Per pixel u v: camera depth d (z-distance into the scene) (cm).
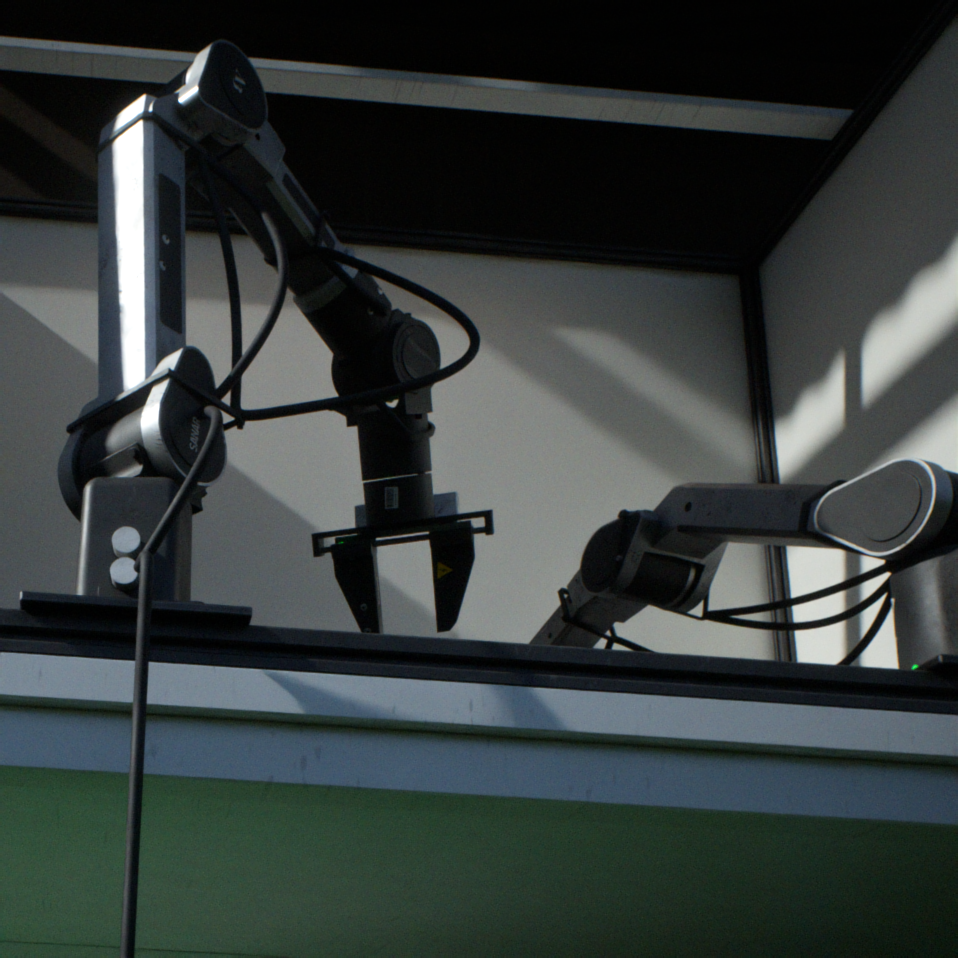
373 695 66.1
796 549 164.6
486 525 100.0
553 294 178.0
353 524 166.6
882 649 145.1
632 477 170.8
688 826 69.5
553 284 178.4
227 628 68.0
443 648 68.4
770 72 235.0
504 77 231.1
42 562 162.6
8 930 137.5
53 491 165.4
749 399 175.2
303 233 90.8
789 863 91.1
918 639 75.3
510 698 66.5
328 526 166.3
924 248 141.9
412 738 66.7
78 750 65.5
